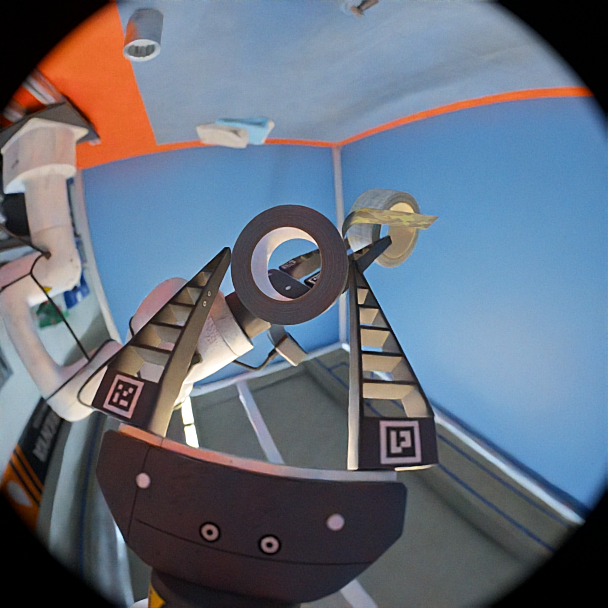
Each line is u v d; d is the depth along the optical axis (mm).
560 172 232
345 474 79
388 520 60
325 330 1045
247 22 152
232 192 700
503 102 270
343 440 2309
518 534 775
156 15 98
